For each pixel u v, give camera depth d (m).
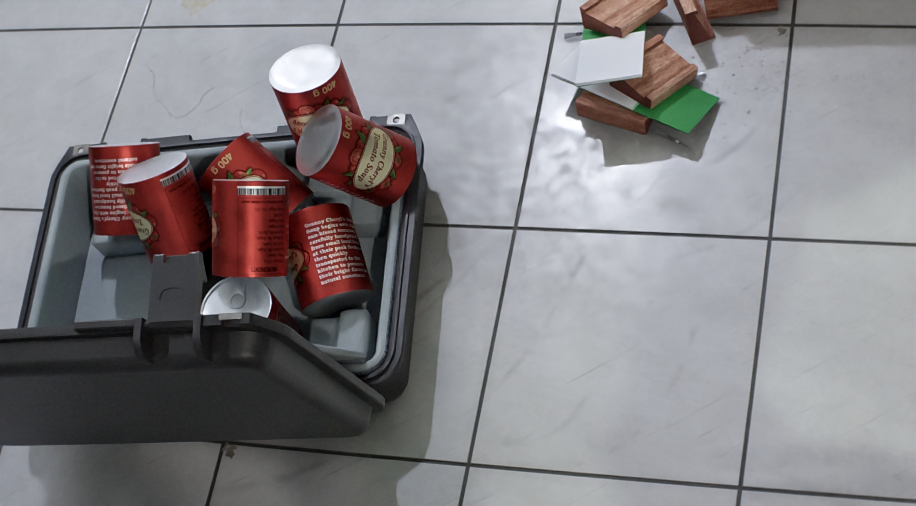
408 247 1.792
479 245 1.875
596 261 1.822
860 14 1.889
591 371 1.756
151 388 1.480
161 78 2.142
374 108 2.017
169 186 1.807
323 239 1.797
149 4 2.220
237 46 2.132
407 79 2.025
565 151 1.907
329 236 1.799
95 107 2.149
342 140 1.746
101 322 1.404
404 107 2.005
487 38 2.023
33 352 1.443
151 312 1.393
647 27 1.964
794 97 1.857
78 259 1.989
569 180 1.885
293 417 1.582
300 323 1.872
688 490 1.659
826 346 1.695
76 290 1.979
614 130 1.903
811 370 1.686
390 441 1.781
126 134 2.110
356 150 1.758
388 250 1.790
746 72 1.893
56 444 1.757
